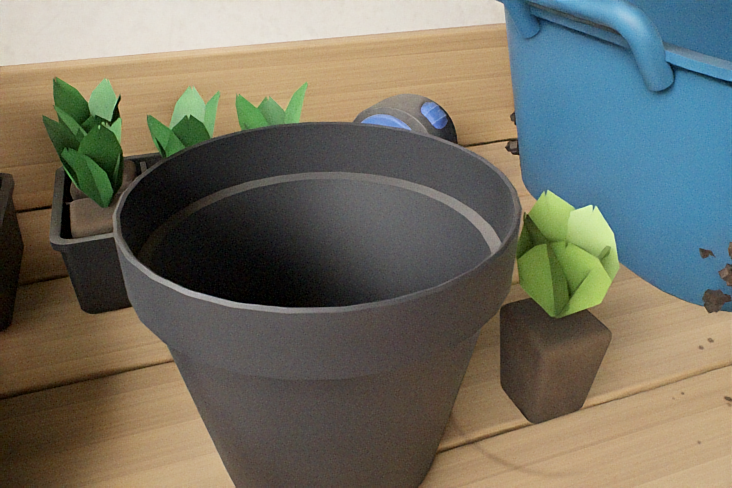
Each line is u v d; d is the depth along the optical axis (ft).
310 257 0.898
